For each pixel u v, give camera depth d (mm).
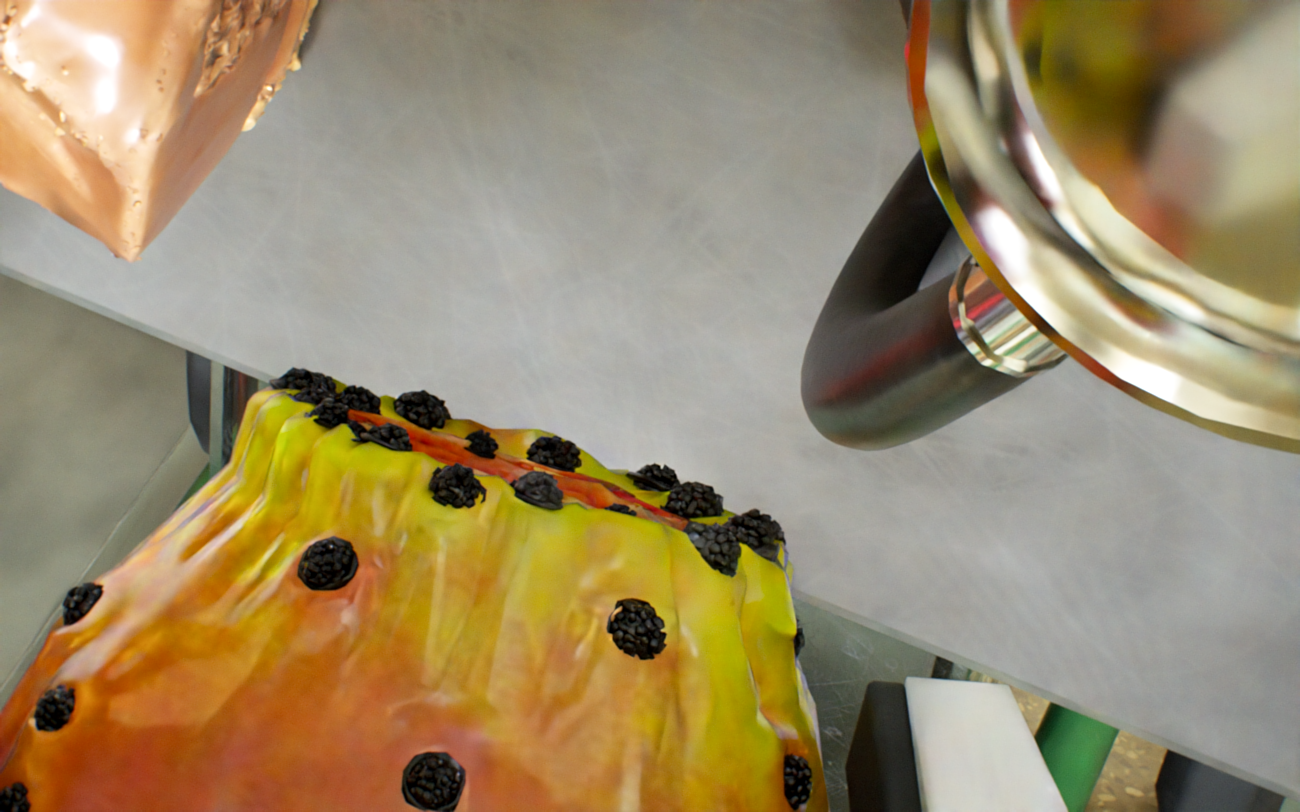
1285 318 199
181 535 180
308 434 177
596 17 307
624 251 324
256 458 179
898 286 265
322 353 351
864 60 298
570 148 318
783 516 340
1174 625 328
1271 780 337
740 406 332
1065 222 200
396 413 193
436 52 317
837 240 313
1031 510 326
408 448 176
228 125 312
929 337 228
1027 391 316
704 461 339
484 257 332
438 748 169
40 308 1527
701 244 320
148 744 171
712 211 317
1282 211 194
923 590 339
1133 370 198
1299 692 328
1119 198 198
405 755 168
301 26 315
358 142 329
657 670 173
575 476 194
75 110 294
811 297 319
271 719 170
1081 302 199
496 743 170
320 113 328
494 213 328
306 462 176
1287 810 1467
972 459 324
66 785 172
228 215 343
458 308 339
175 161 302
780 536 189
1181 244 198
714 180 314
